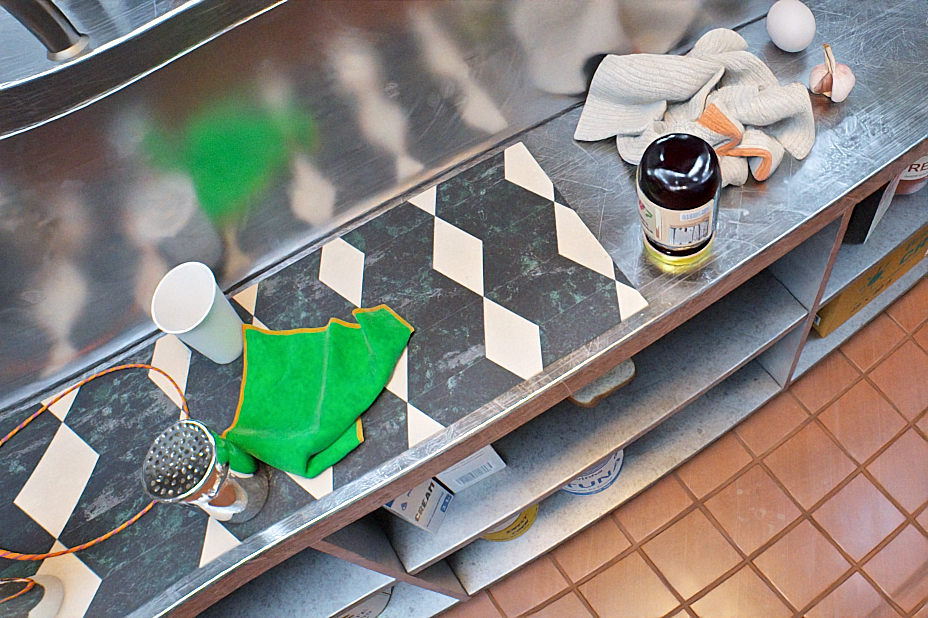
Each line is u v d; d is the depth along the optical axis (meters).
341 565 0.772
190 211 0.546
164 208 0.522
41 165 0.417
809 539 1.310
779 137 0.820
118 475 0.481
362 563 0.669
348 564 0.775
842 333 1.456
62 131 0.415
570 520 1.156
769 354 1.339
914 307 1.700
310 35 0.546
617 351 0.648
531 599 1.179
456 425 0.573
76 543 0.446
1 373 0.491
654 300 0.676
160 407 0.527
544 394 0.607
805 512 1.352
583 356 0.631
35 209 0.432
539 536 1.129
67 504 0.464
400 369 0.600
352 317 0.629
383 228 0.703
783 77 0.896
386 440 0.551
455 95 0.708
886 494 1.381
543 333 0.640
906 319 1.677
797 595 1.225
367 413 0.565
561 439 0.950
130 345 0.567
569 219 0.730
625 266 0.700
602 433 0.962
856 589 1.234
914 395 1.542
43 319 0.486
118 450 0.495
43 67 0.388
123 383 0.537
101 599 0.424
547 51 0.757
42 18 0.375
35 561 0.439
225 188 0.565
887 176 0.831
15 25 0.419
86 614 0.419
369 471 0.530
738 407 1.335
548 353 0.627
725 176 0.748
